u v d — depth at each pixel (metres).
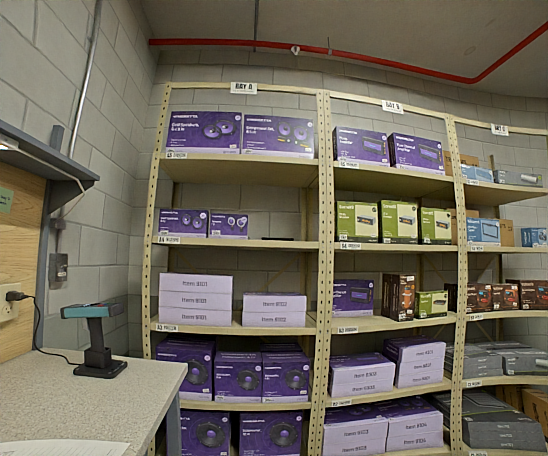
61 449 0.386
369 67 2.008
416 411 1.386
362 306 1.563
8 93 0.692
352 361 1.434
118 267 1.531
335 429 1.267
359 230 1.382
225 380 1.242
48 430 0.426
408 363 1.348
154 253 1.713
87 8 0.996
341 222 1.374
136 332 1.648
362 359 1.456
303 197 1.808
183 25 1.627
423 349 1.361
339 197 1.860
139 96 1.627
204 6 1.479
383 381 1.314
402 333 1.807
